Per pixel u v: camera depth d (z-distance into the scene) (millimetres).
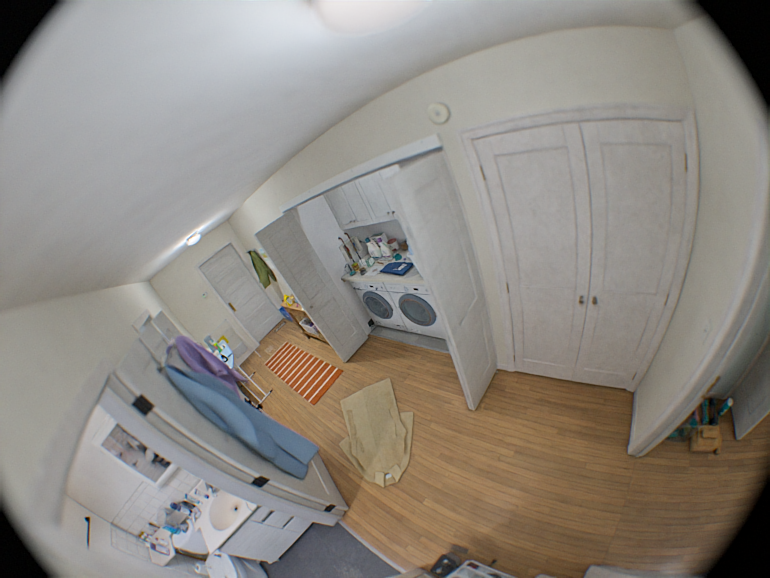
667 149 410
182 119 354
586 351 1375
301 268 2644
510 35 507
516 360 1934
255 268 4009
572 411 1439
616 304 1034
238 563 966
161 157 436
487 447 1603
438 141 1114
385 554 1151
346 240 3180
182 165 593
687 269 571
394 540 1237
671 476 482
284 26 246
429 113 1047
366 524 1418
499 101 832
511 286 1514
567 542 688
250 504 1146
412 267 2563
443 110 994
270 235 2343
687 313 563
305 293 2712
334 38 364
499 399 1896
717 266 300
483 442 1654
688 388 431
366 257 3356
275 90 514
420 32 443
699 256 443
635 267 847
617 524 553
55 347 292
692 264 516
